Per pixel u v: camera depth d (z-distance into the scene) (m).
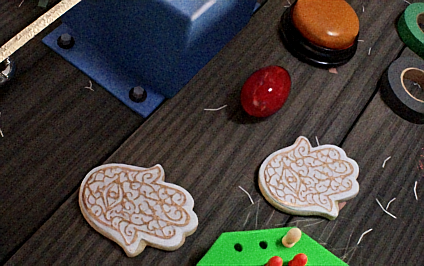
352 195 0.508
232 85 0.556
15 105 0.494
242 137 0.527
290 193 0.494
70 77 0.522
